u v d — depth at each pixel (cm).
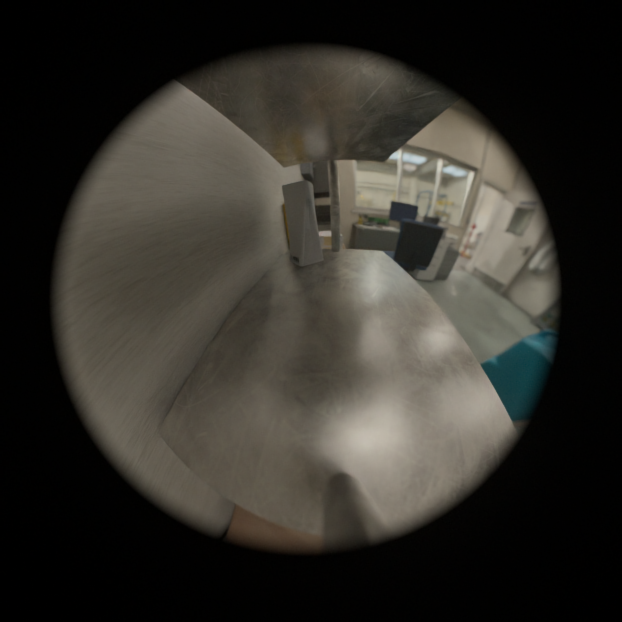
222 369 12.6
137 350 6.2
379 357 12.3
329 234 72.9
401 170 101.3
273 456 5.5
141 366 6.3
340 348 14.3
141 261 6.9
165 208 8.0
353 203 155.2
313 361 13.3
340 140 13.7
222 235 19.9
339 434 6.8
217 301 20.6
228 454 5.0
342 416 8.1
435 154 63.0
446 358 9.2
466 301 93.9
